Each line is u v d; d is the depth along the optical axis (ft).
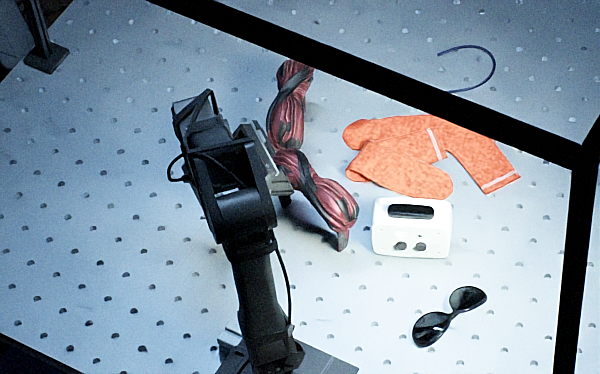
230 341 8.520
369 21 9.998
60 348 8.692
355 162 9.241
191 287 8.890
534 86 9.639
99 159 9.441
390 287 8.839
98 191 9.303
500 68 9.733
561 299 5.822
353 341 8.646
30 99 9.730
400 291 8.821
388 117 9.504
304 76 9.157
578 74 9.681
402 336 8.681
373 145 9.323
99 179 9.354
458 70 9.736
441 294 8.800
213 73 9.797
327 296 8.820
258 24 5.601
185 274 8.942
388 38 9.909
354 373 8.354
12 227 9.176
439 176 9.244
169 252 9.033
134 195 9.276
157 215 9.187
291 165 8.776
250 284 7.645
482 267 8.893
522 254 8.934
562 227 9.030
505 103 9.571
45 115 9.652
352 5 10.082
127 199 9.262
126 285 8.914
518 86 9.644
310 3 10.106
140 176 9.356
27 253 9.067
